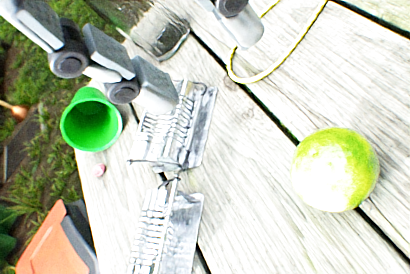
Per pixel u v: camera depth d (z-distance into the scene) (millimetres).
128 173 566
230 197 421
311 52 437
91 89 661
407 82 346
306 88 419
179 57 616
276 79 454
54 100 3028
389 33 380
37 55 3922
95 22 3217
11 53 4681
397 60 362
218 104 503
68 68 145
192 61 586
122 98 166
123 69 156
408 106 335
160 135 521
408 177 310
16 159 3031
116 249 508
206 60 564
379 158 332
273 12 512
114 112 629
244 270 370
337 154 293
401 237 294
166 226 403
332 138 302
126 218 522
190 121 522
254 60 495
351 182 289
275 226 369
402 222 298
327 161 294
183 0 692
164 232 401
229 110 484
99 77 157
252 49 507
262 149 422
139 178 543
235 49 527
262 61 484
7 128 3512
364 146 297
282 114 425
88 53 154
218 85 520
